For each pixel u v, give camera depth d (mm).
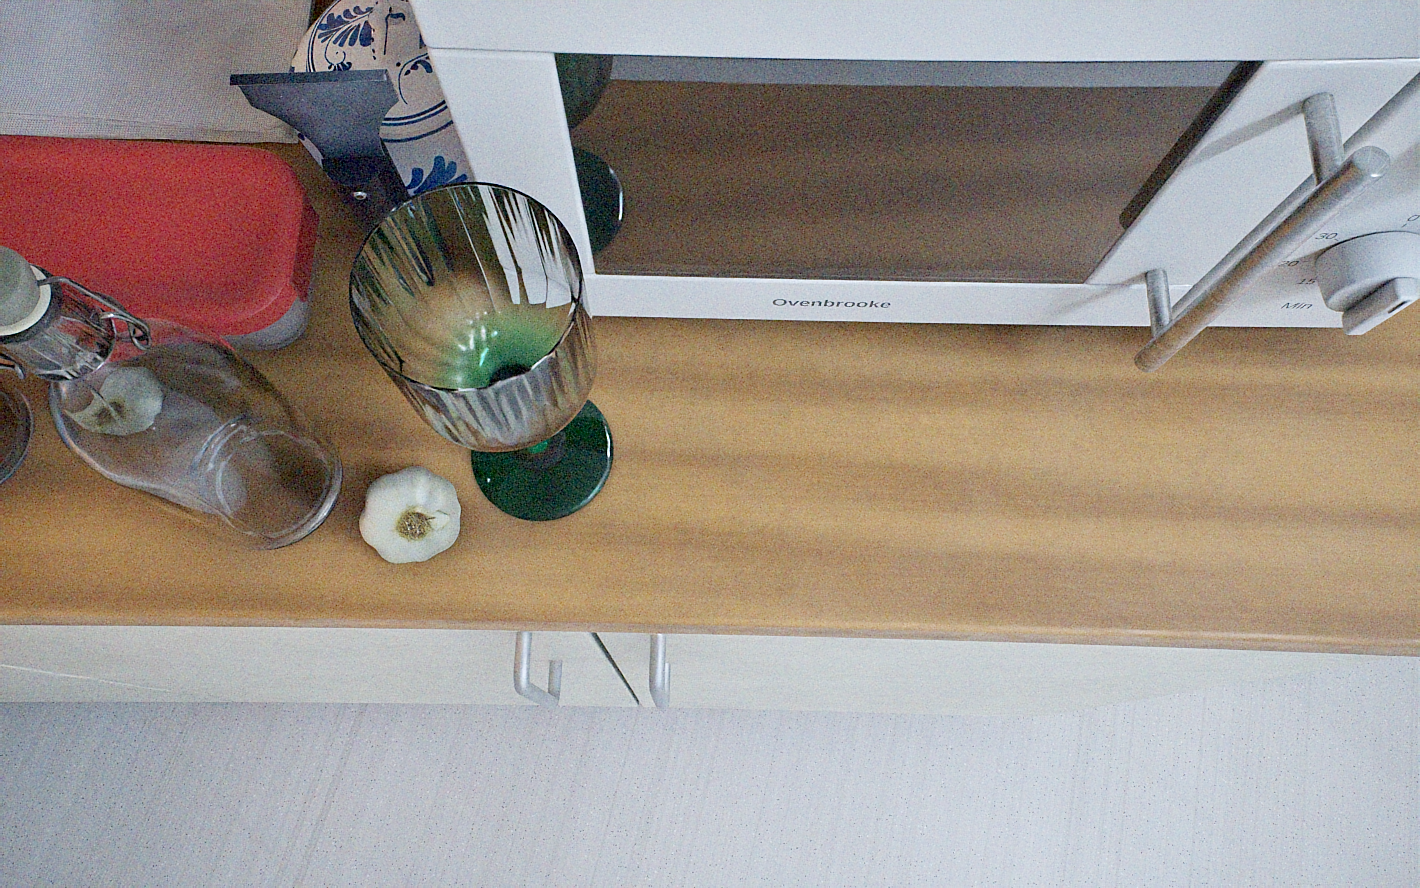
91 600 525
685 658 759
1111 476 550
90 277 510
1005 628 525
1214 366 571
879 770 1361
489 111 391
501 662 807
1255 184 431
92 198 523
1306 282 511
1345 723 1389
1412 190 435
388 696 1166
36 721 1373
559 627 542
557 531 538
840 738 1373
